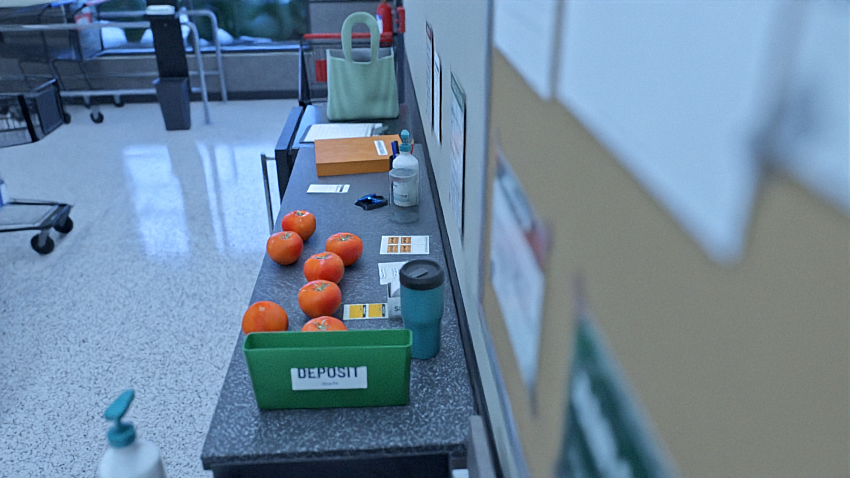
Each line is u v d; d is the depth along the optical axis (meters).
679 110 0.236
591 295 0.353
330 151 2.141
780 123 0.175
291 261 1.514
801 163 0.167
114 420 0.748
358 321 1.322
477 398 1.111
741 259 0.201
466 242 1.212
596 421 0.346
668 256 0.254
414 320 1.163
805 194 0.169
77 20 5.548
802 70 0.165
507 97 0.569
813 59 0.161
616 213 0.310
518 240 0.535
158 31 5.369
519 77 0.516
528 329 0.508
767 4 0.179
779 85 0.178
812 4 0.160
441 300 1.167
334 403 1.080
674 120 0.241
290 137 2.506
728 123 0.203
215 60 6.290
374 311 1.352
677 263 0.246
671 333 0.254
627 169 0.294
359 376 1.050
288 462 0.876
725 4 0.202
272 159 2.434
